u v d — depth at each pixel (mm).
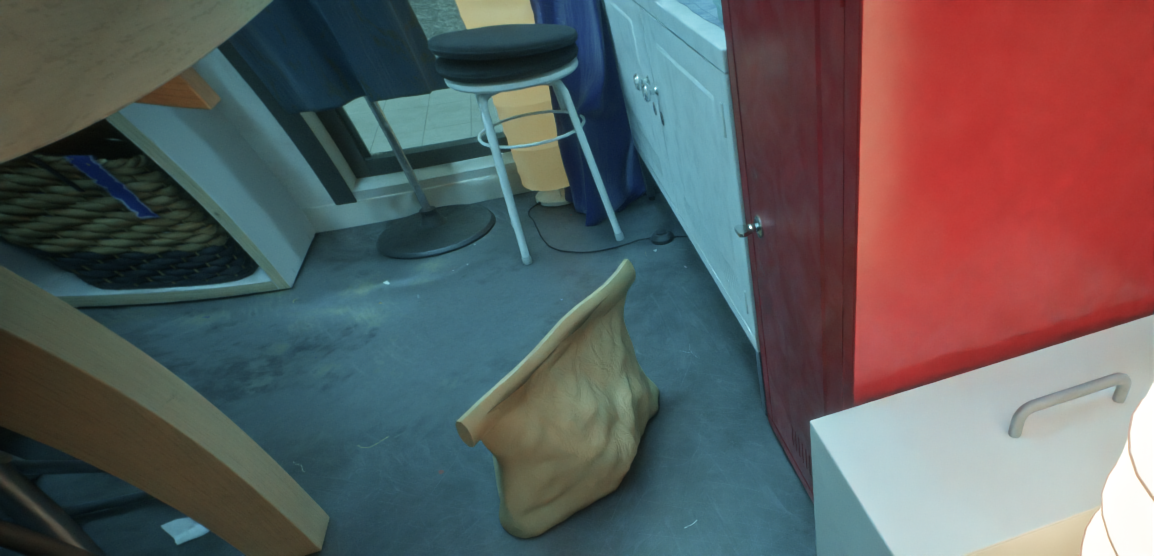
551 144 1911
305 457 1241
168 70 457
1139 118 574
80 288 1708
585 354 1045
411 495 1138
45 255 1650
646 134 1618
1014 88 513
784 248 758
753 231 839
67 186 1571
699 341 1422
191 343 1582
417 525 1084
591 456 1010
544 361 944
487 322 1559
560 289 1652
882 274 585
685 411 1244
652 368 1361
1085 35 507
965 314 655
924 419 638
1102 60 525
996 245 610
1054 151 565
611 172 1908
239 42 1589
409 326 1576
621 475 1057
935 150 523
